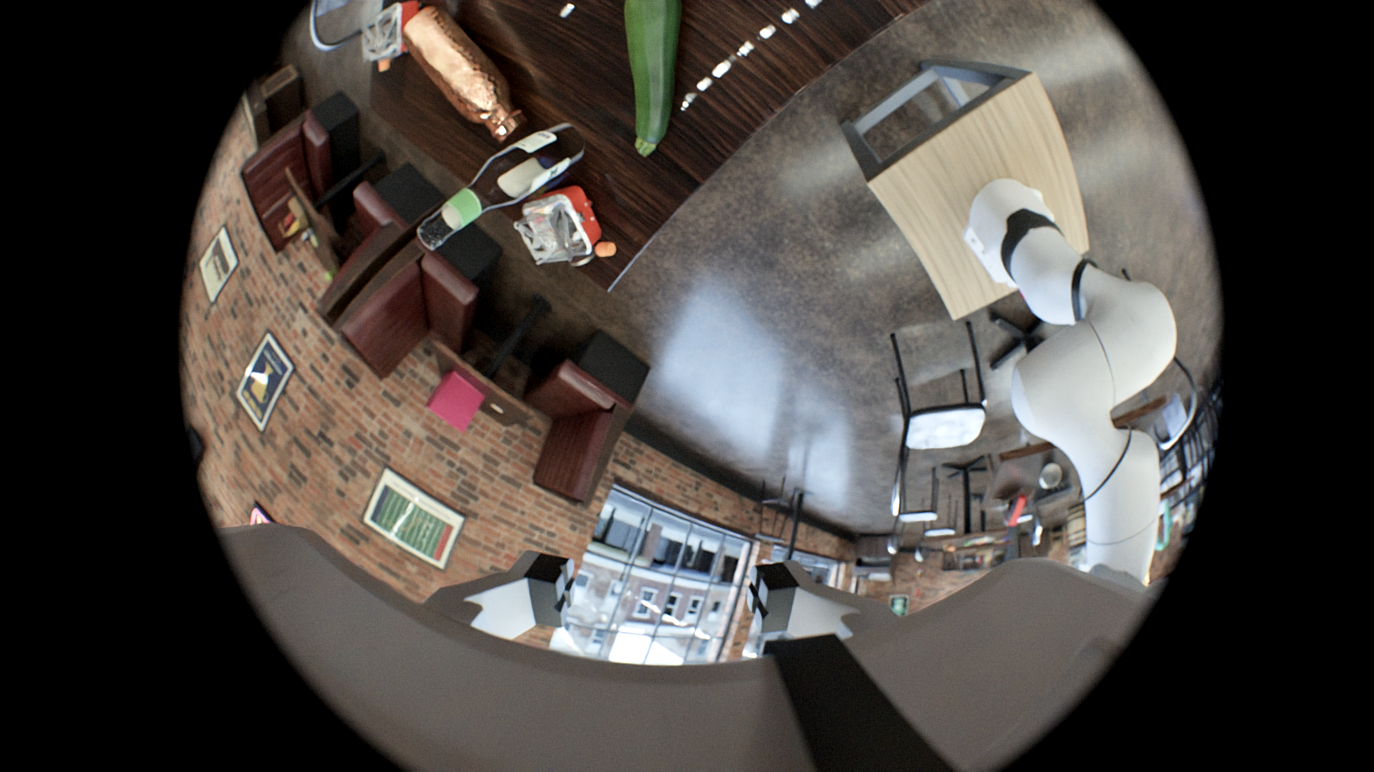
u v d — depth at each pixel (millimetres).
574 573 2302
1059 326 876
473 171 387
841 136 791
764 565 78
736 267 1348
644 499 3132
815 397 1953
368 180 1399
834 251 1134
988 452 1883
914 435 1172
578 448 1870
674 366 2146
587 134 314
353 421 1375
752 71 222
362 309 969
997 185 309
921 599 5601
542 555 70
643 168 339
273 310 825
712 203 1134
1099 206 420
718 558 3667
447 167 386
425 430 1845
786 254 1218
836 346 1538
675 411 2745
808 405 2052
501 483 2180
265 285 730
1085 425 135
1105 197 376
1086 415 136
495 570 1831
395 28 121
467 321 1704
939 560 6055
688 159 317
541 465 2309
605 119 295
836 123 763
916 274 1069
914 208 420
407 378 1835
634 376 2129
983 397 913
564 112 293
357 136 1003
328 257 1050
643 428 3390
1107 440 106
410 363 1882
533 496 2339
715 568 3575
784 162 926
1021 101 193
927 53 468
